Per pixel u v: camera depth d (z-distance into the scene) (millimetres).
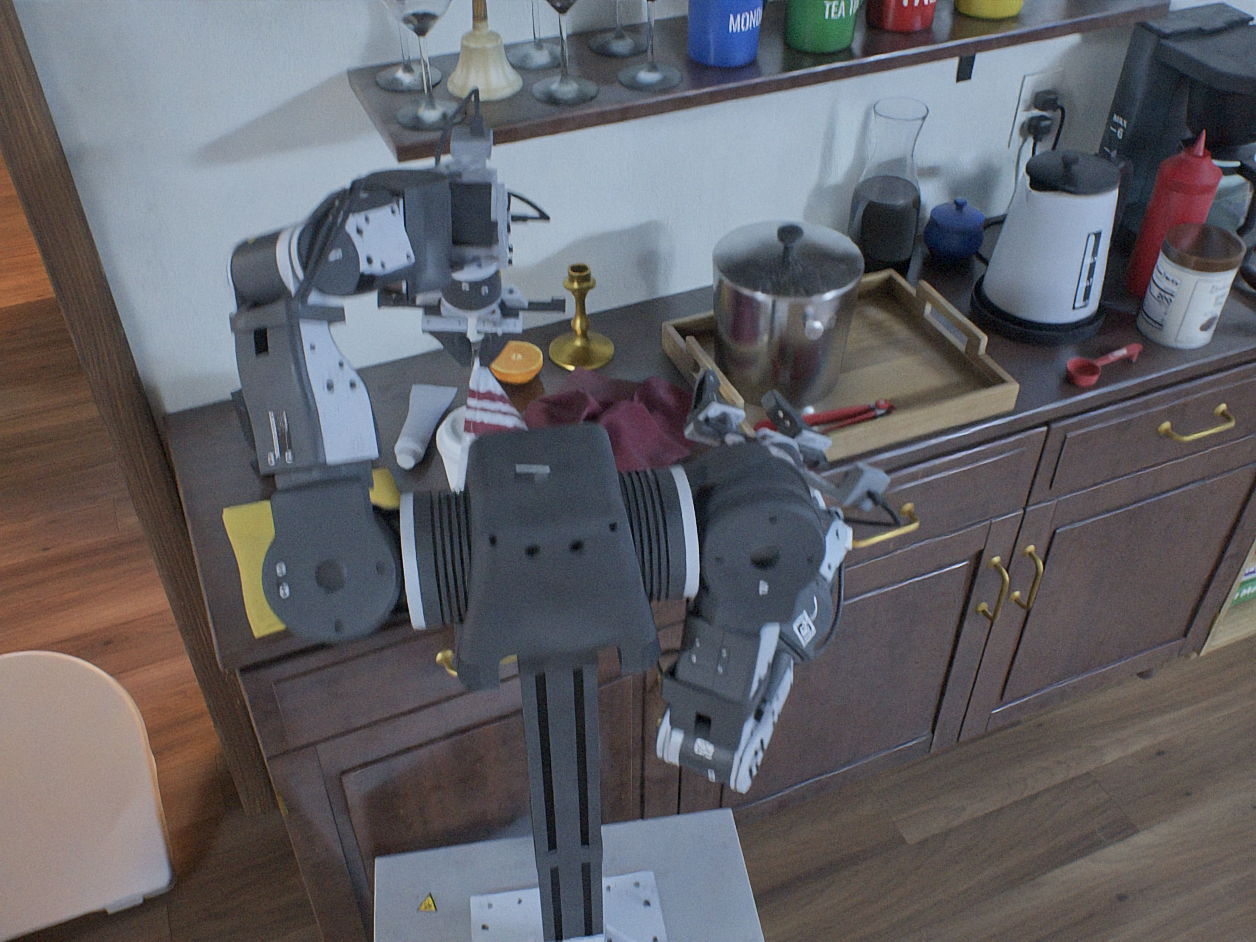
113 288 1406
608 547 817
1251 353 1653
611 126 1541
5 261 3412
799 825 2042
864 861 1991
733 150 1640
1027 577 1782
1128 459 1691
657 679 1561
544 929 1191
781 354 1458
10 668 1966
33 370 3022
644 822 1508
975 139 1807
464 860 1468
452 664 1375
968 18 1473
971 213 1767
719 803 1835
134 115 1299
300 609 826
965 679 1896
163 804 2073
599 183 1585
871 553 1584
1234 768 2134
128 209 1357
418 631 1323
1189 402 1664
